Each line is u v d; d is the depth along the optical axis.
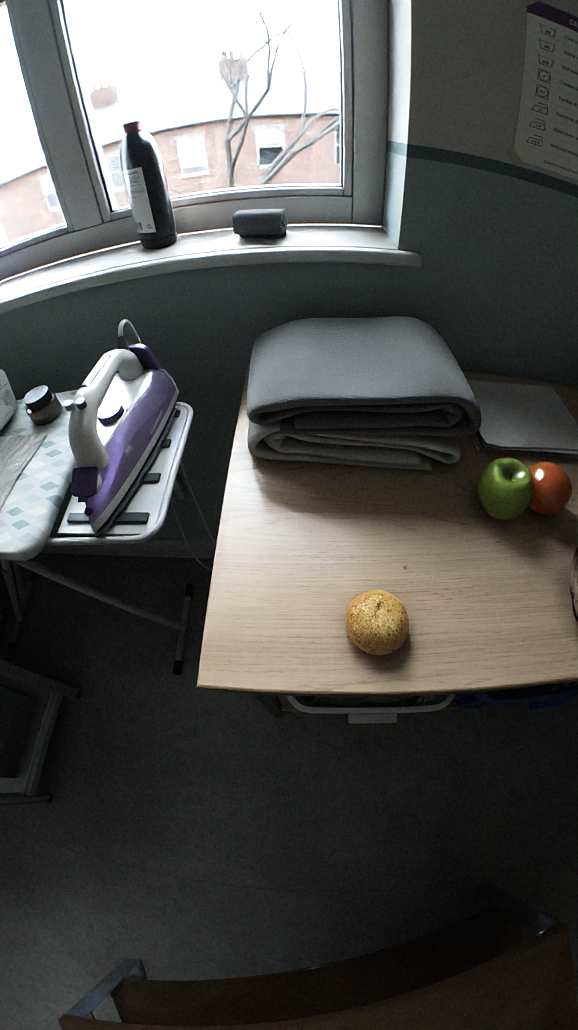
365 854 0.894
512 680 0.376
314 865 0.888
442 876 0.822
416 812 0.947
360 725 1.111
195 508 1.198
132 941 0.742
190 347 0.699
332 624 0.432
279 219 0.497
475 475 0.531
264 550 0.488
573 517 0.481
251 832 0.955
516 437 0.549
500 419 0.572
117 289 0.581
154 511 0.504
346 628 0.416
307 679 0.401
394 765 1.034
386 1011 0.368
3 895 0.782
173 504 1.184
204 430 0.902
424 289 0.555
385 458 0.529
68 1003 0.556
